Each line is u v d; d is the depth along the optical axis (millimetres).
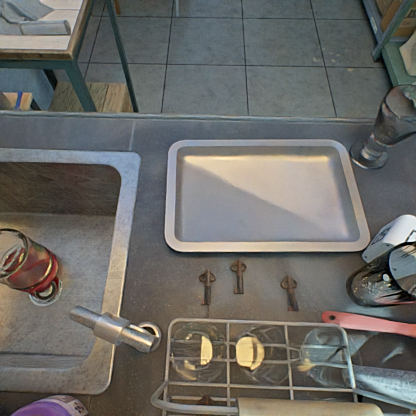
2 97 669
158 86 1725
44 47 682
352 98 1667
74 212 595
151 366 325
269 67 1783
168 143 457
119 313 347
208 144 429
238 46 1869
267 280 364
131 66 1800
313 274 367
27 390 314
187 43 1887
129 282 365
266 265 372
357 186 420
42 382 317
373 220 397
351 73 1754
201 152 436
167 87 1720
